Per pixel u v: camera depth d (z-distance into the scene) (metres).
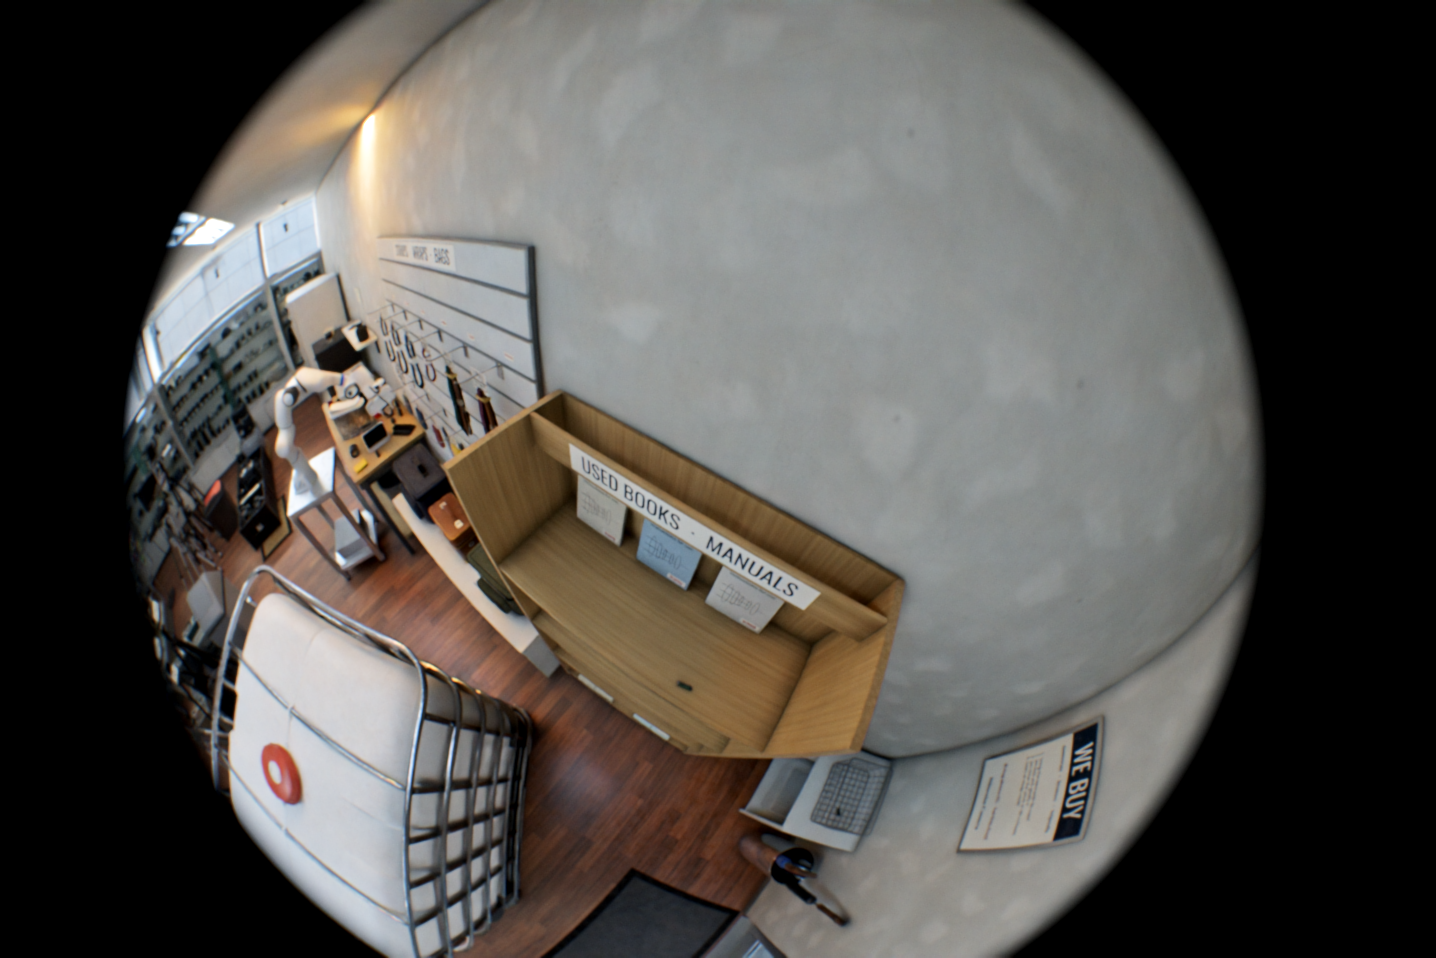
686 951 0.567
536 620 1.036
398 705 0.548
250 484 1.388
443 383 1.056
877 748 1.022
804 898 0.568
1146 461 0.179
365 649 0.634
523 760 1.202
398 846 0.280
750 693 0.663
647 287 0.473
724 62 0.216
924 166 0.210
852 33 0.131
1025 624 0.411
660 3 0.160
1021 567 0.376
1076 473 0.267
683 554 0.757
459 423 0.919
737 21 0.165
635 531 0.872
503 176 0.452
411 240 0.687
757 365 0.460
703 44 0.203
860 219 0.284
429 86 0.326
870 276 0.317
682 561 0.769
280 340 1.888
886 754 1.026
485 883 0.493
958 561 0.443
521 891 0.707
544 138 0.373
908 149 0.207
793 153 0.270
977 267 0.242
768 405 0.487
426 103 0.369
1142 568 0.213
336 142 0.513
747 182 0.316
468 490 0.586
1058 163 0.108
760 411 0.500
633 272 0.468
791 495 0.558
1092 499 0.261
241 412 1.404
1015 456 0.318
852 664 0.488
